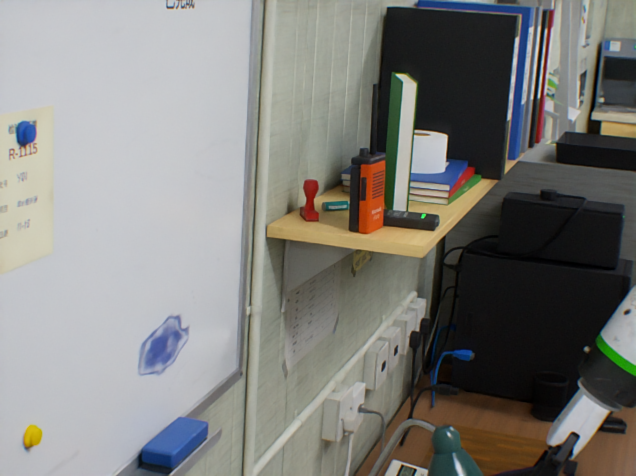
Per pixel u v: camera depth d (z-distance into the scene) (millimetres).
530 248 2721
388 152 1822
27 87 970
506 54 2069
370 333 2379
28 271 1011
